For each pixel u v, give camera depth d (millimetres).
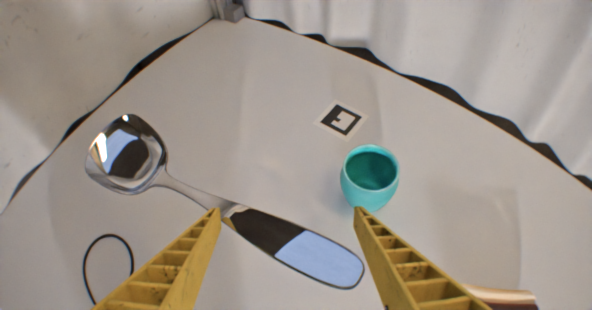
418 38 559
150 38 729
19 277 457
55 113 595
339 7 614
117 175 219
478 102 567
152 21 703
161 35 747
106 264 469
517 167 503
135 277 97
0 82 432
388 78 633
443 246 446
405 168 521
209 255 139
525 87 485
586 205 444
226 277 450
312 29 722
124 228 501
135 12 651
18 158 552
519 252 424
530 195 471
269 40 728
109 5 580
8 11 387
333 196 505
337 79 639
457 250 440
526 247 426
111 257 475
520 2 369
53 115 591
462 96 595
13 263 473
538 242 426
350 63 664
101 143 222
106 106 666
